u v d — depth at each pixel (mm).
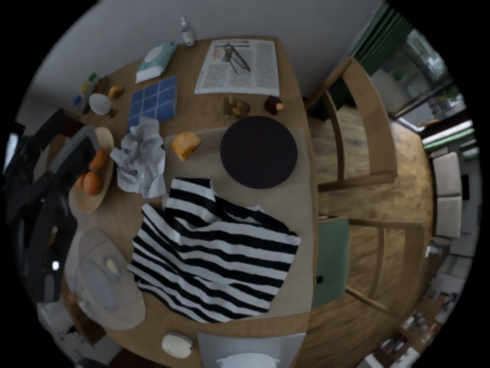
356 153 1001
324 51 483
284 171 269
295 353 242
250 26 390
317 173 989
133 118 279
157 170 275
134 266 254
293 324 259
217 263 264
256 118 275
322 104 841
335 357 846
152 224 245
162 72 291
